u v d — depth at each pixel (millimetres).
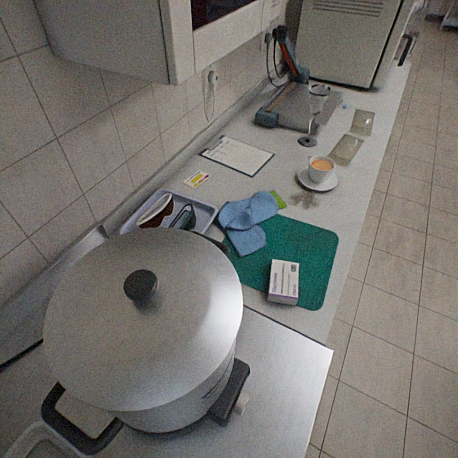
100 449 317
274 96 1240
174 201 890
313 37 1362
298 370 574
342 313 1605
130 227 811
